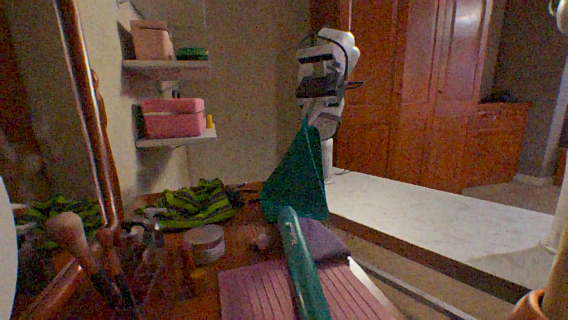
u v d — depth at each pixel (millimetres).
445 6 2067
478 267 573
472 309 1229
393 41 1850
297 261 312
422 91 2192
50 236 231
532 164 2836
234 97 2369
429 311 1225
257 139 2517
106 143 454
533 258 598
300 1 2335
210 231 444
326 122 1023
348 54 662
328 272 388
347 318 306
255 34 2295
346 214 852
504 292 541
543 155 2733
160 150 1239
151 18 1142
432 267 648
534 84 2753
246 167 2551
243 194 730
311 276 291
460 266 596
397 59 1869
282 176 570
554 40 2563
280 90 2469
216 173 2483
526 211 834
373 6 1812
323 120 1023
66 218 238
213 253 420
